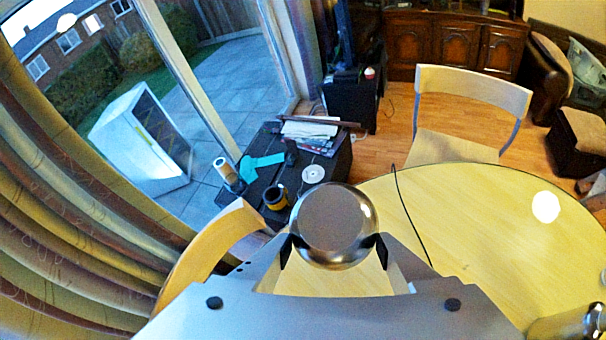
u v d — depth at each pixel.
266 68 2.997
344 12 1.168
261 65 3.121
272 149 1.395
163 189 1.828
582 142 0.678
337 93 1.503
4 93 0.209
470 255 0.373
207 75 3.533
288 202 1.101
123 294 0.550
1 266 0.193
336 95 1.520
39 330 0.263
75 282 0.393
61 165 0.397
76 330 0.400
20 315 0.222
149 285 0.630
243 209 0.569
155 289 0.638
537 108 1.174
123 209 0.547
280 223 1.062
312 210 0.135
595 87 0.688
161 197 1.863
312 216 0.133
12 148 0.270
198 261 0.574
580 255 0.229
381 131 1.681
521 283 0.284
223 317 0.060
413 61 1.817
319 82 2.038
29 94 0.283
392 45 1.790
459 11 1.306
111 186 0.549
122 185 0.563
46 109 0.328
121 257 0.537
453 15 1.336
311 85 2.020
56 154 0.363
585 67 0.710
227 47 4.365
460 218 0.433
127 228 0.544
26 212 0.273
